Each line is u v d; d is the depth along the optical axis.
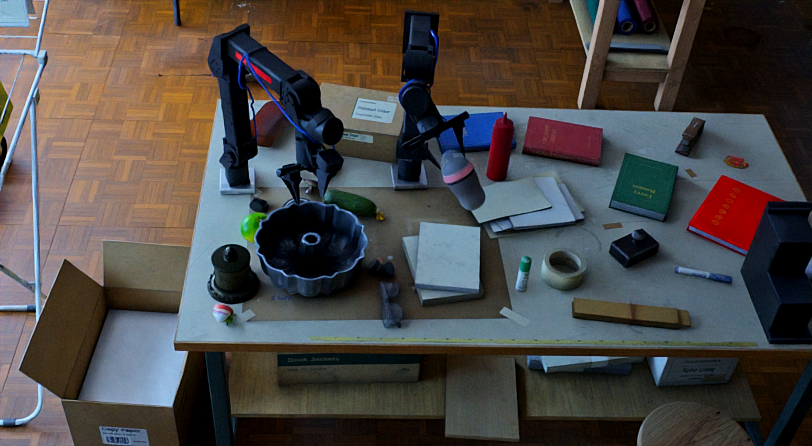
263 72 2.129
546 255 2.315
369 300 2.241
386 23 4.562
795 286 2.189
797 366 3.160
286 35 4.439
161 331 2.892
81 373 2.733
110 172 3.673
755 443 2.690
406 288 2.275
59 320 2.692
